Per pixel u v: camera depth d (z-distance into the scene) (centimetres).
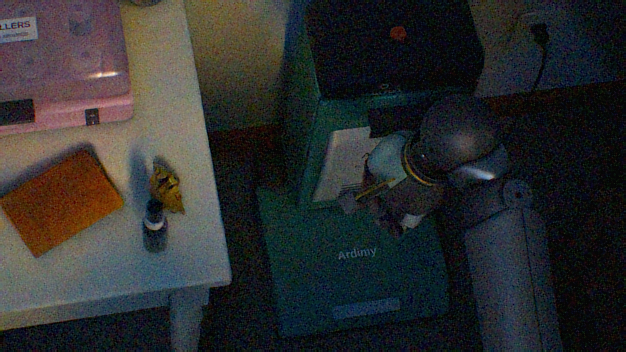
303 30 179.2
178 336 173.7
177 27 159.7
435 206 132.6
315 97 176.8
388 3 175.3
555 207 237.5
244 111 224.0
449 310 223.1
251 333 221.7
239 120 226.9
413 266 221.1
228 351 220.0
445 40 173.7
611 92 243.3
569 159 242.0
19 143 151.0
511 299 115.3
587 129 245.1
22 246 145.6
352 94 172.7
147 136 152.9
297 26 200.2
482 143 119.6
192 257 147.0
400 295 220.6
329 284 218.4
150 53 157.7
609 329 210.4
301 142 193.3
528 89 237.9
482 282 117.6
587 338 227.2
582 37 222.4
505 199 118.5
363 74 170.4
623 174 241.7
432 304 221.7
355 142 185.0
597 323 210.8
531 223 118.2
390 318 220.7
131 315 221.1
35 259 145.1
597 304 212.1
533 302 115.2
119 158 151.4
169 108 154.8
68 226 145.0
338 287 218.5
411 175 128.6
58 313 152.8
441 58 172.4
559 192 238.9
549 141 243.2
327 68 170.3
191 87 156.3
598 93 242.6
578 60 230.5
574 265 204.2
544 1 207.8
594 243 195.1
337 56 171.0
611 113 247.1
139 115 154.0
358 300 219.3
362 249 221.2
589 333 227.6
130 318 220.8
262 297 224.7
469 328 225.9
